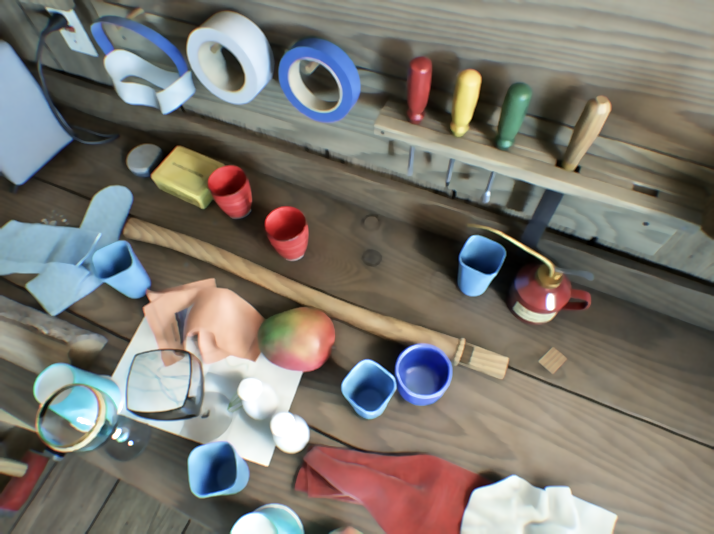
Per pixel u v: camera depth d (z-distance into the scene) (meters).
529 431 0.722
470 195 0.781
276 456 0.719
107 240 0.913
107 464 0.722
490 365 0.750
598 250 0.762
